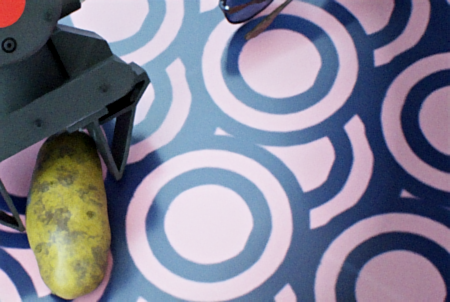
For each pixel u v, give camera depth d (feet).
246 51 2.374
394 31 2.346
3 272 2.217
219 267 2.158
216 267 2.159
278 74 2.337
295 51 2.357
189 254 2.180
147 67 2.390
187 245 2.189
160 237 2.205
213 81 2.351
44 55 2.072
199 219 2.211
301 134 2.266
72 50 2.108
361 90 2.293
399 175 2.193
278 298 2.112
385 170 2.202
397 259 2.113
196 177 2.254
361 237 2.145
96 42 2.116
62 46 2.101
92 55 2.120
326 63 2.334
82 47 2.111
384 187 2.186
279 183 2.222
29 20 1.814
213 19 2.423
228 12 2.293
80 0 2.135
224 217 2.205
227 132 2.291
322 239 2.154
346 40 2.353
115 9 2.470
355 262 2.123
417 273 2.094
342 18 2.379
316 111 2.285
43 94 2.066
